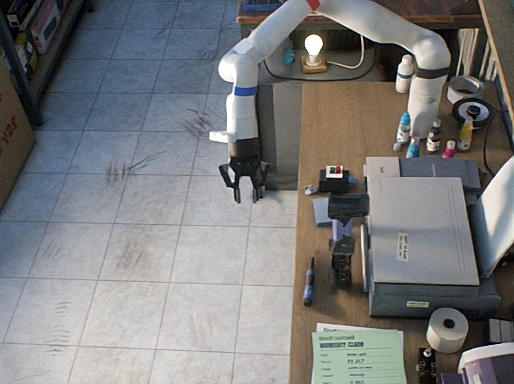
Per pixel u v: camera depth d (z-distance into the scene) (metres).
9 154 3.046
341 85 2.277
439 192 1.699
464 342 1.585
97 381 2.400
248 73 1.575
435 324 1.553
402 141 2.047
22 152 3.170
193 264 2.736
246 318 2.545
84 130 3.351
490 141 2.049
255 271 2.694
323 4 1.763
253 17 2.275
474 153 2.017
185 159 3.165
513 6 1.412
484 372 1.416
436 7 2.250
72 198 3.032
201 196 2.995
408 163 1.825
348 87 2.267
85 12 4.114
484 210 1.655
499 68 1.279
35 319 2.596
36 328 2.567
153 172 3.117
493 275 1.711
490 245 1.586
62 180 3.115
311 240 1.823
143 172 3.121
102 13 4.095
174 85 3.562
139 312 2.591
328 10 1.768
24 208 3.006
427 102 1.968
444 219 1.637
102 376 2.412
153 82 3.590
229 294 2.625
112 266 2.752
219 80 3.569
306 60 2.604
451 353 1.567
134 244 2.826
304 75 2.586
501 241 1.538
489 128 2.089
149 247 2.810
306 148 2.073
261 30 1.620
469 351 1.464
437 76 1.898
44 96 3.560
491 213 1.616
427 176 1.788
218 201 2.968
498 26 1.365
